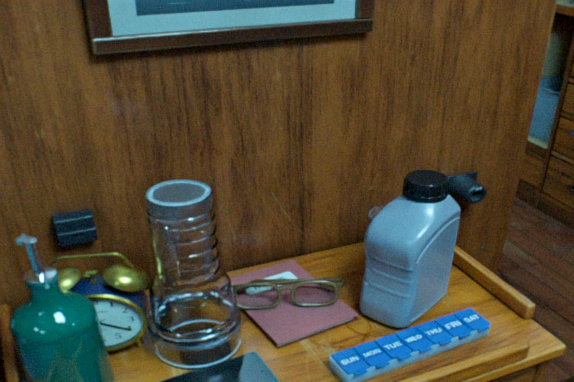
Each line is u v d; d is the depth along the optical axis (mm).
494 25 848
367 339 740
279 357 709
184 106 720
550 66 2336
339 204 894
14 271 734
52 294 575
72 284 648
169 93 705
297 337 729
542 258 2040
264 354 712
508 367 704
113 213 751
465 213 1018
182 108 720
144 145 724
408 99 851
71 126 676
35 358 581
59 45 629
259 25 694
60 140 679
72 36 630
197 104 726
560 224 2248
